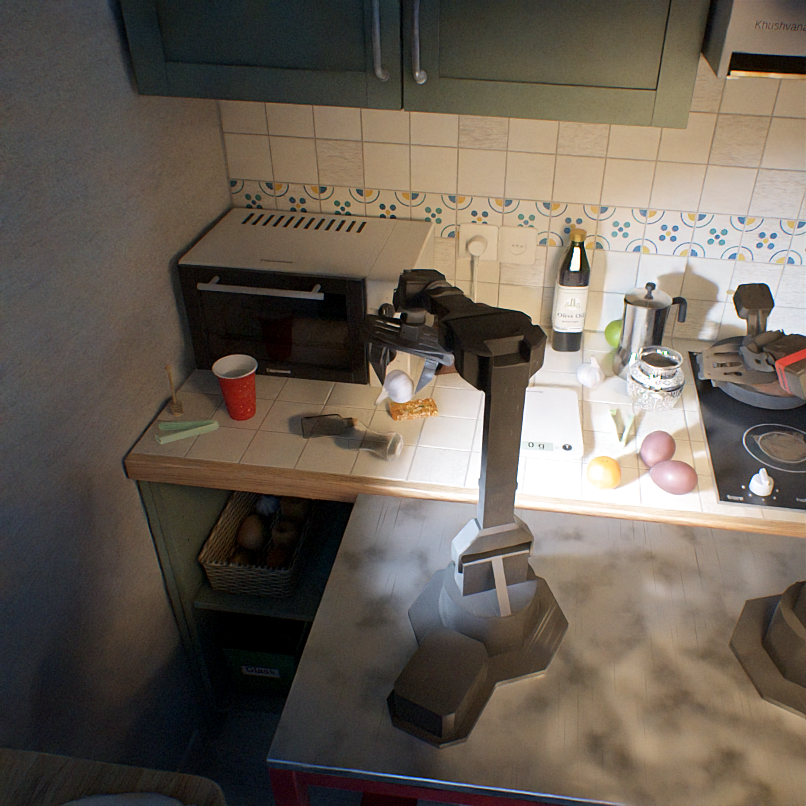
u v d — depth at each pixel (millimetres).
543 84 1201
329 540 1690
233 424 1464
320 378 1550
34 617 1176
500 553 991
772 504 1315
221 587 1642
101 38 1197
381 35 1189
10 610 1118
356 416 1496
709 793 887
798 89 1451
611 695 988
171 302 1509
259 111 1601
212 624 1751
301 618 1620
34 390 1122
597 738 938
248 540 1725
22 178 1051
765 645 1039
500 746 926
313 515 1713
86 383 1251
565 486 1345
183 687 1745
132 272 1356
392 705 957
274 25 1207
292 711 956
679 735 945
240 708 1823
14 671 1141
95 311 1256
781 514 1304
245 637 1910
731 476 1372
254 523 1744
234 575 1612
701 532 1235
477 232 1684
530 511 1263
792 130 1494
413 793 912
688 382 1630
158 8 1214
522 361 826
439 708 905
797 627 982
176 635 1682
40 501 1162
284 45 1222
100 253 1253
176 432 1415
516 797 888
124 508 1409
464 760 911
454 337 848
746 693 996
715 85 1465
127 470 1384
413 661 956
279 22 1204
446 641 982
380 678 998
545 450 1397
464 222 1683
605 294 1739
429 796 911
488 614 984
